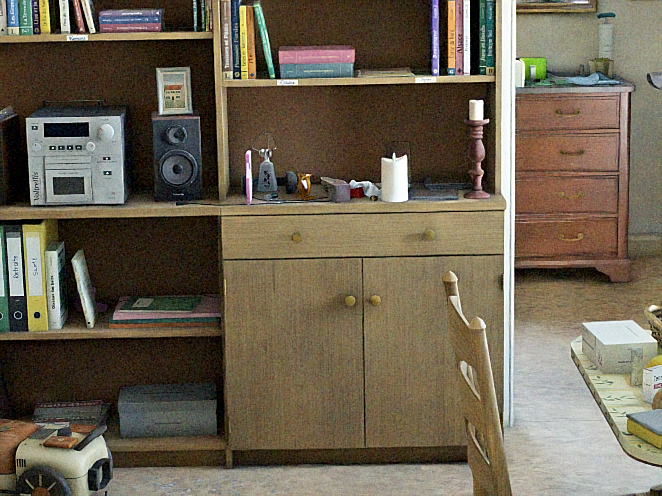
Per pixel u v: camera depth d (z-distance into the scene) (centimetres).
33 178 464.9
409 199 468.1
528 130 692.5
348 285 467.7
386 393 474.7
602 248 703.4
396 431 477.2
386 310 469.4
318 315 469.5
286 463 484.2
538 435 506.2
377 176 496.2
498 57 464.3
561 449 492.9
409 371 473.3
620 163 695.5
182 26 485.5
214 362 508.4
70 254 500.5
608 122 691.7
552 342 612.0
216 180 496.0
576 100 689.5
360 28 486.5
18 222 477.4
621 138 693.2
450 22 464.0
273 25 486.1
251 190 468.6
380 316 469.7
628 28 732.1
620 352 310.1
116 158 463.9
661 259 748.5
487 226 464.3
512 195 498.4
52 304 474.5
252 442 477.6
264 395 474.5
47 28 463.9
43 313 473.1
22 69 488.2
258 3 462.7
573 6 727.7
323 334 470.7
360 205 462.6
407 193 477.8
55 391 509.9
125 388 498.3
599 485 462.1
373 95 490.9
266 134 493.1
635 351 301.3
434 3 462.7
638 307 661.8
